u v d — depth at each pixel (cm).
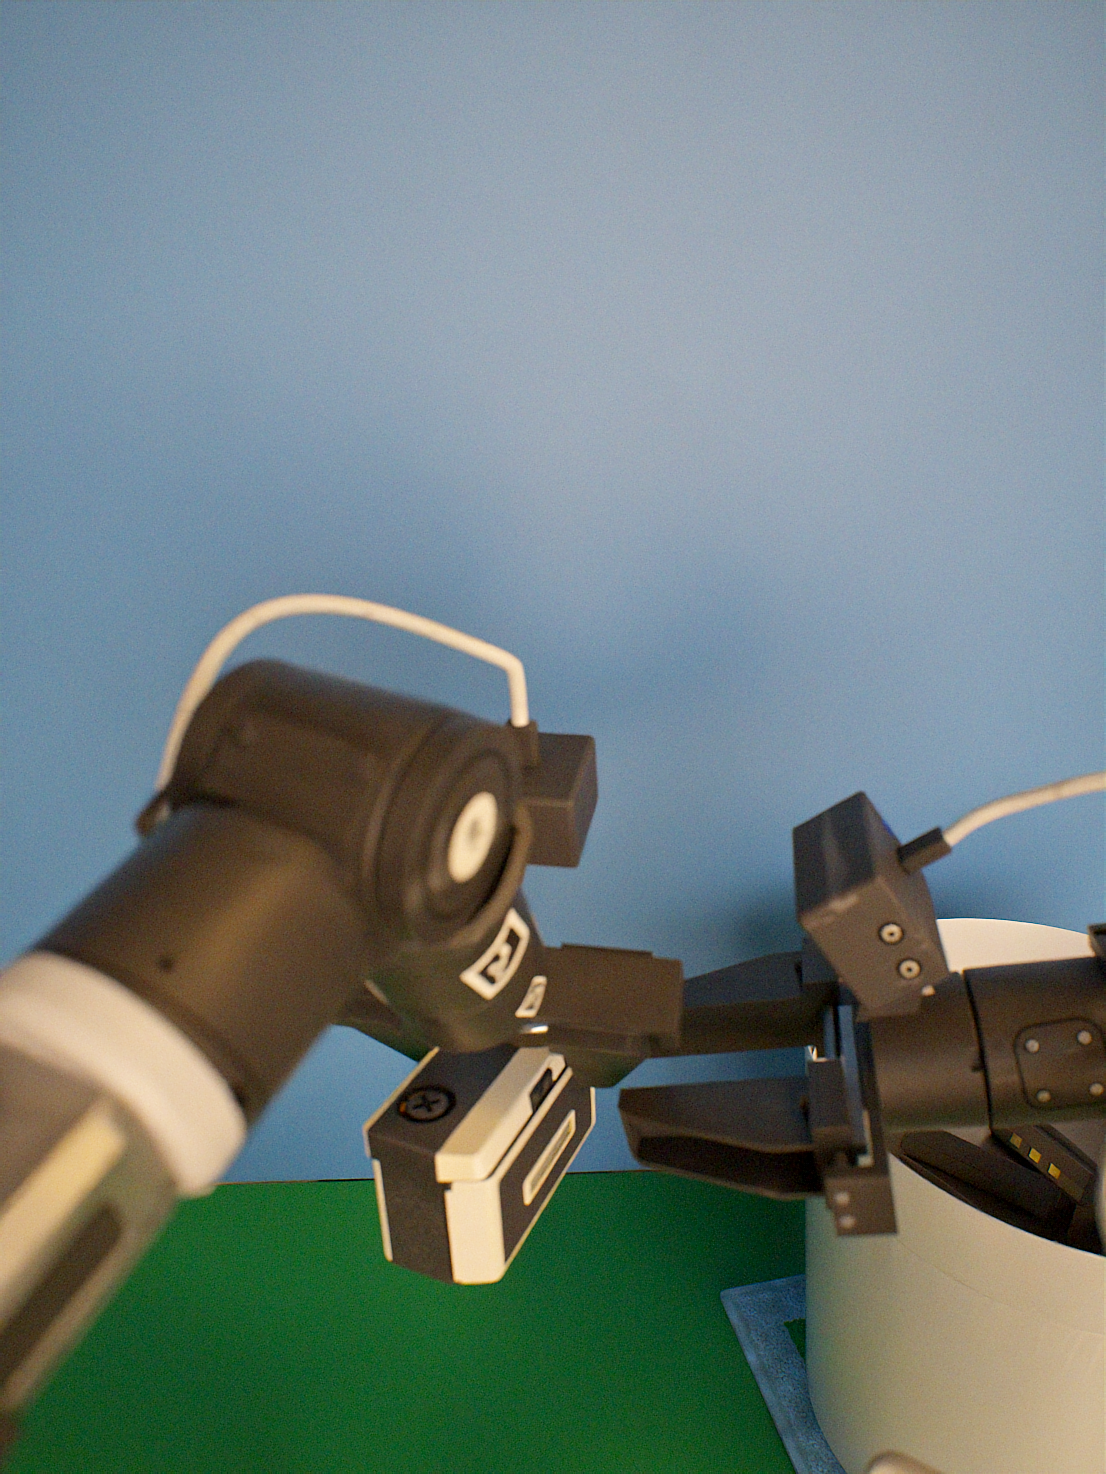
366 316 58.8
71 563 62.7
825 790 71.9
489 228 57.5
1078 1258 42.5
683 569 65.5
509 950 31.1
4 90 53.4
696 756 70.3
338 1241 76.2
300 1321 69.8
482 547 64.1
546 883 73.1
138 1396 64.2
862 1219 32.8
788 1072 80.8
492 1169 37.3
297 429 60.8
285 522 62.7
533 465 62.5
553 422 61.6
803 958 42.9
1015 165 58.0
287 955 20.3
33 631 64.1
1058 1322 44.5
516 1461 61.1
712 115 56.1
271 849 21.1
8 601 63.3
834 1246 54.6
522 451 62.1
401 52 54.0
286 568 63.7
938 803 72.9
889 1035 36.7
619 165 56.8
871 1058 37.1
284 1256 74.8
